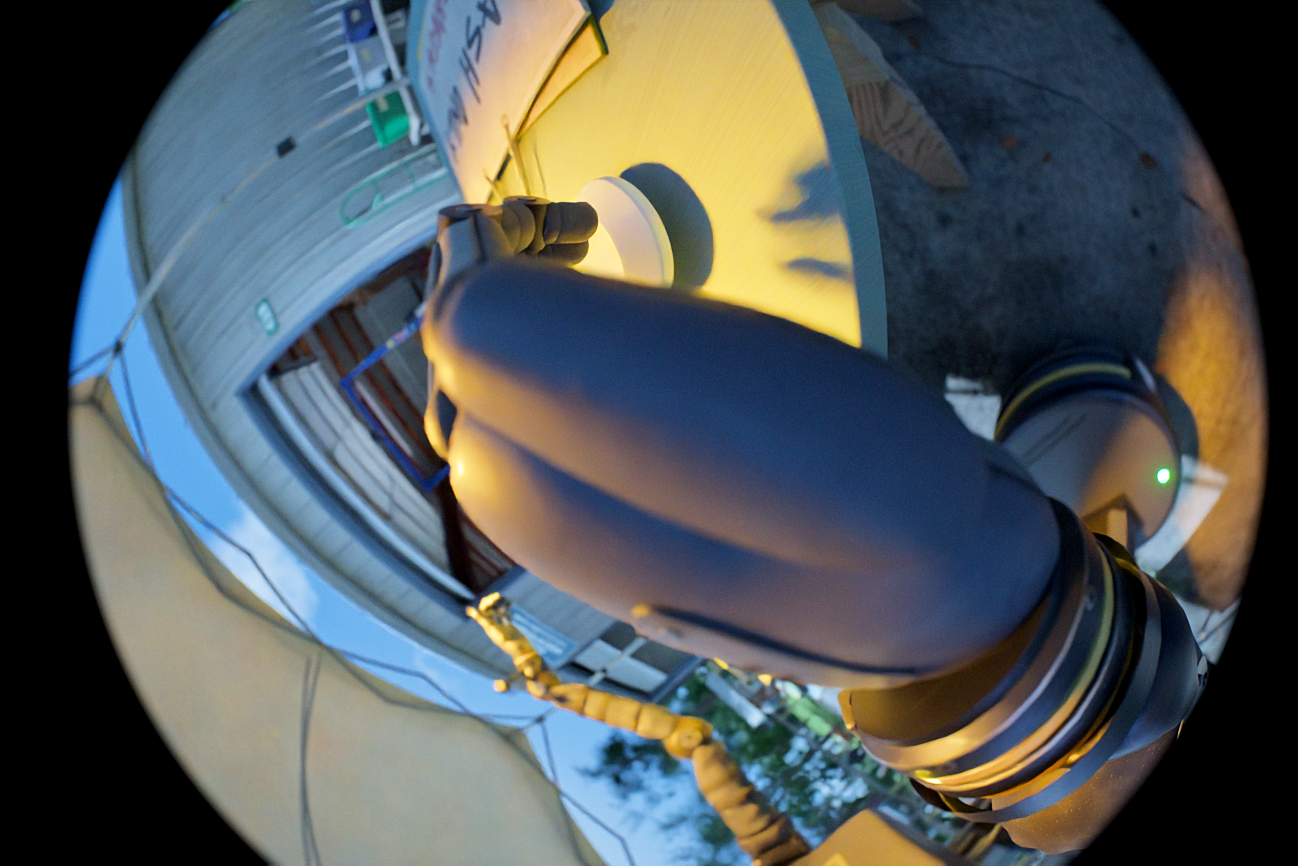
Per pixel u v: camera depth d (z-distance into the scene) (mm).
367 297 7810
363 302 7765
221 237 833
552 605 4155
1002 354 572
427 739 916
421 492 7268
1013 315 500
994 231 436
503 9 84
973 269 531
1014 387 514
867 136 259
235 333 1235
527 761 1280
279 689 396
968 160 385
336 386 5423
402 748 741
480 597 3591
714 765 382
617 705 489
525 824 801
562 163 178
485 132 193
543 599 4039
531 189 229
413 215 2109
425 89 220
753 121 87
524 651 557
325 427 3107
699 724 457
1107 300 265
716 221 132
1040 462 411
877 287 117
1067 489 364
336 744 459
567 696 498
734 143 99
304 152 1162
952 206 484
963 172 350
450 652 3126
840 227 94
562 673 4608
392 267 6708
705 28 66
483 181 258
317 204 1482
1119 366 242
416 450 8555
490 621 584
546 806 1005
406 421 8466
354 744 538
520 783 1102
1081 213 235
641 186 148
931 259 606
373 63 981
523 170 207
